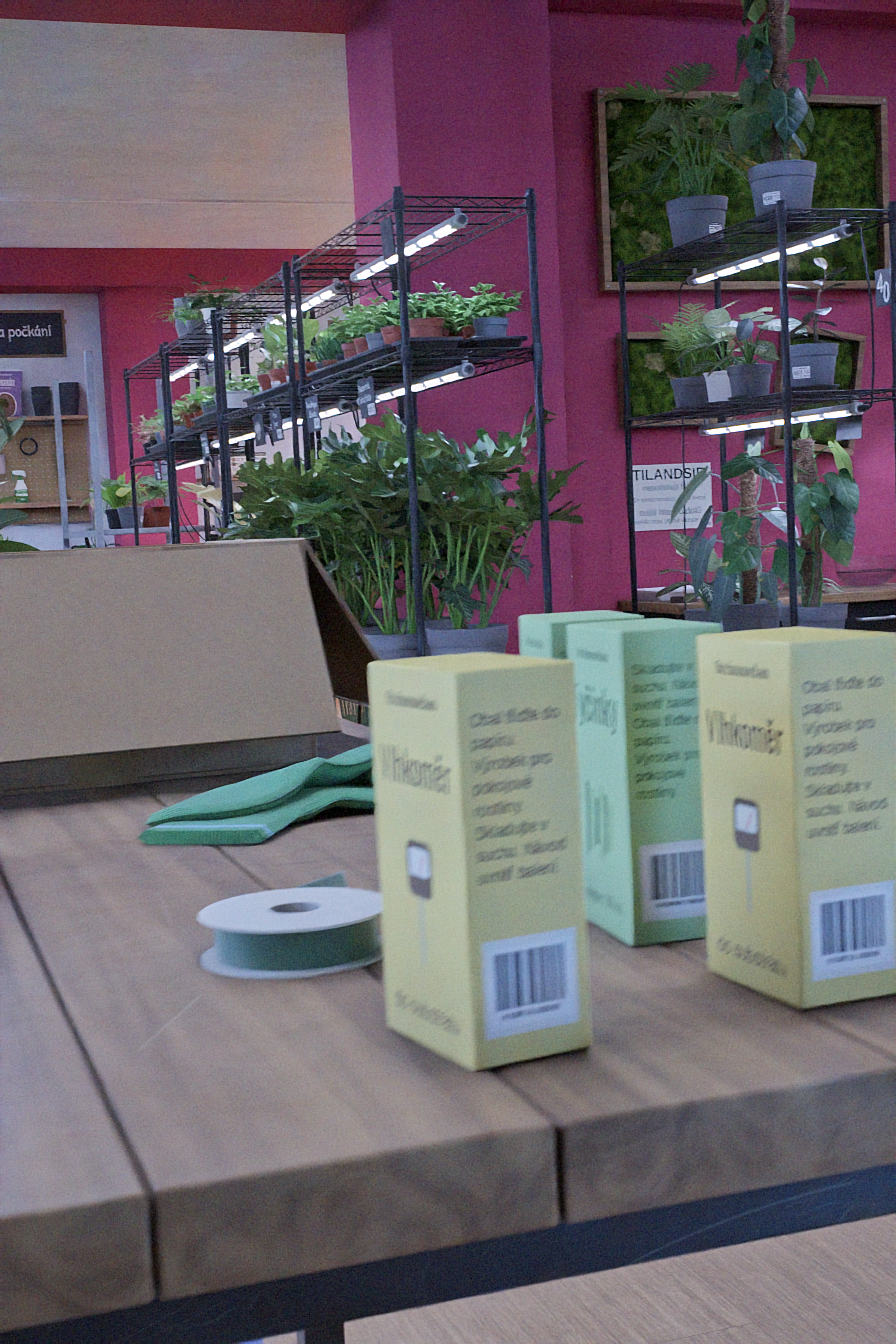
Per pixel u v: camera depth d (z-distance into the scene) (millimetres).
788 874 618
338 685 1491
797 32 5729
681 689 716
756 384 4620
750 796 637
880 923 627
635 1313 2378
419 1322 2383
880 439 5932
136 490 7924
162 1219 480
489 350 3899
